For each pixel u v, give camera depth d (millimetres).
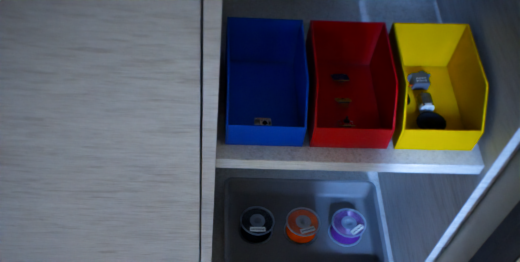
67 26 563
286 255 1108
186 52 588
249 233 1097
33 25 562
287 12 919
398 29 807
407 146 771
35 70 609
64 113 662
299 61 794
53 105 651
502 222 737
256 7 921
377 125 794
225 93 784
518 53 700
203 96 640
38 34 571
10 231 874
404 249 1060
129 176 761
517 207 704
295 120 791
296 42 823
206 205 819
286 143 763
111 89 631
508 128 714
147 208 825
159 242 905
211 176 762
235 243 1116
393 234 1123
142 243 907
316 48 832
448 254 920
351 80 839
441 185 904
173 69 607
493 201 784
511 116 708
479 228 821
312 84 761
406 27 805
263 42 822
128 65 603
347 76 835
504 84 728
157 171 752
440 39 823
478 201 816
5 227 865
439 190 911
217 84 625
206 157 729
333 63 855
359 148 774
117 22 558
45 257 942
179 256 943
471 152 780
